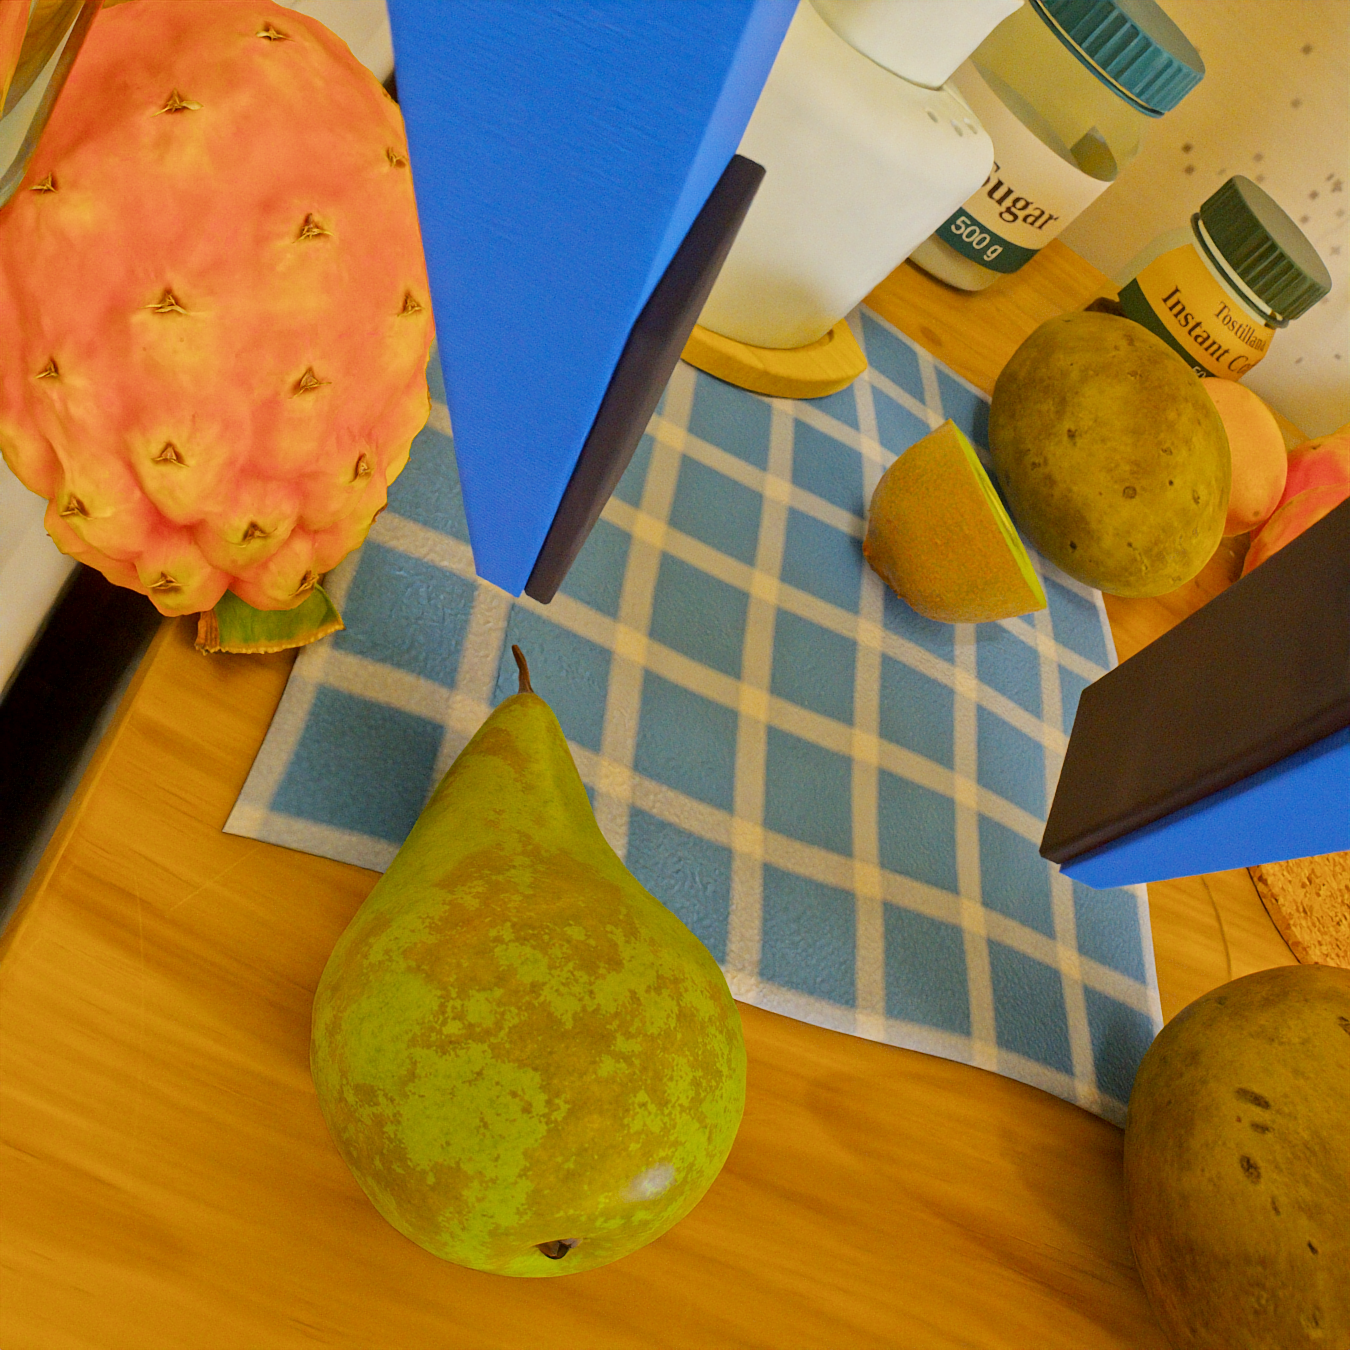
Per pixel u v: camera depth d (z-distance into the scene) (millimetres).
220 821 183
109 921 161
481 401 65
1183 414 335
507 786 183
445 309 61
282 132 173
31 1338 122
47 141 168
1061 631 347
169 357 161
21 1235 128
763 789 247
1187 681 67
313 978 172
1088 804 71
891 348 404
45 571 216
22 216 165
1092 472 335
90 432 165
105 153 164
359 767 201
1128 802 66
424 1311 144
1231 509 394
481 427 67
